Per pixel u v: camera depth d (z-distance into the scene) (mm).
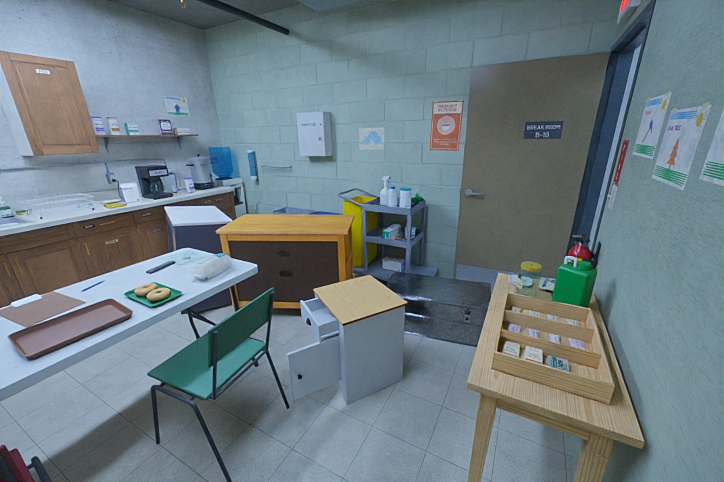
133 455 1545
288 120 3661
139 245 3029
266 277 2568
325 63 3221
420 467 1465
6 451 742
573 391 921
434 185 3064
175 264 1984
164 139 3652
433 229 3204
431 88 2804
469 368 2076
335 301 1824
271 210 4249
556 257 2648
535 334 1160
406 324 2428
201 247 2629
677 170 888
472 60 2590
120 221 2862
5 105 2474
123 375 2071
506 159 2587
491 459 1495
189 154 3942
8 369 1096
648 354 885
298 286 2574
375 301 1816
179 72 3692
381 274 3132
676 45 1044
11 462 761
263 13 3394
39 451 1574
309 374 1686
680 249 803
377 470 1455
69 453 1561
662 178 980
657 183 1016
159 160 3636
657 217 973
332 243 2421
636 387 927
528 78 2353
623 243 1254
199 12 3335
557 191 2496
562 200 2500
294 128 3655
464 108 2724
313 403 1827
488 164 2660
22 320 1390
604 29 2154
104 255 2786
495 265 2899
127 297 1581
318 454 1534
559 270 1330
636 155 1271
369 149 3275
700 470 596
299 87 3460
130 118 3319
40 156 2756
